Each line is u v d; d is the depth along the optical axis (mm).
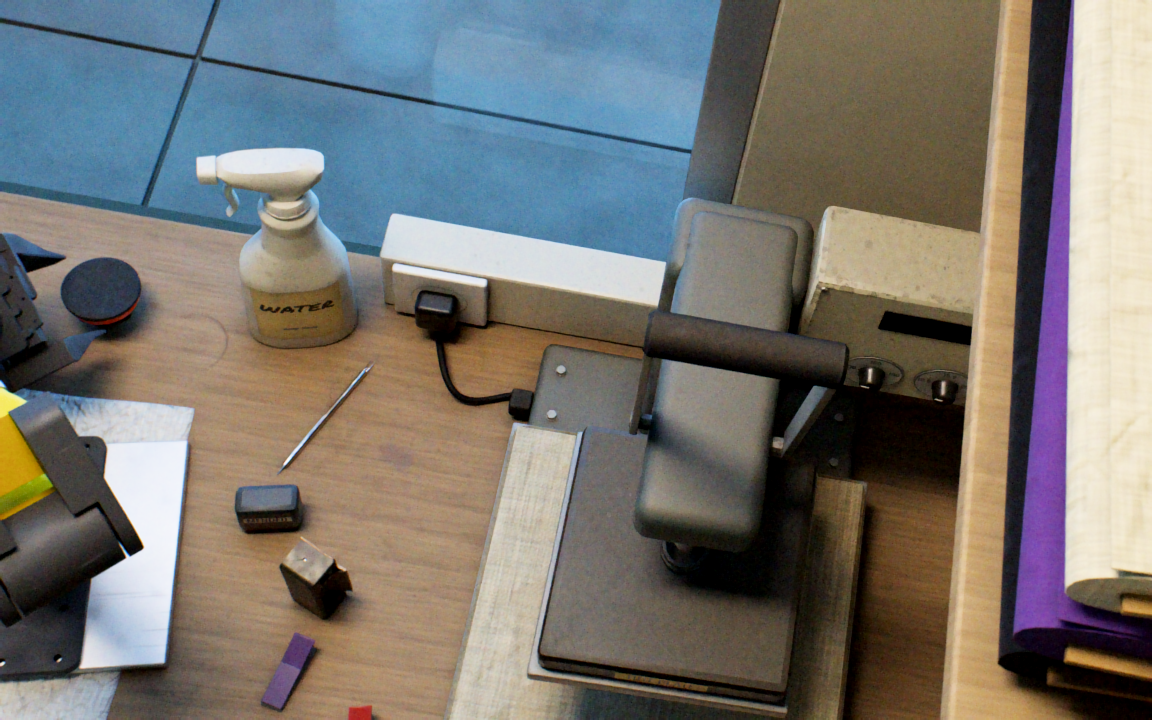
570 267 1672
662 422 1318
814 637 1564
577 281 1666
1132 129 870
